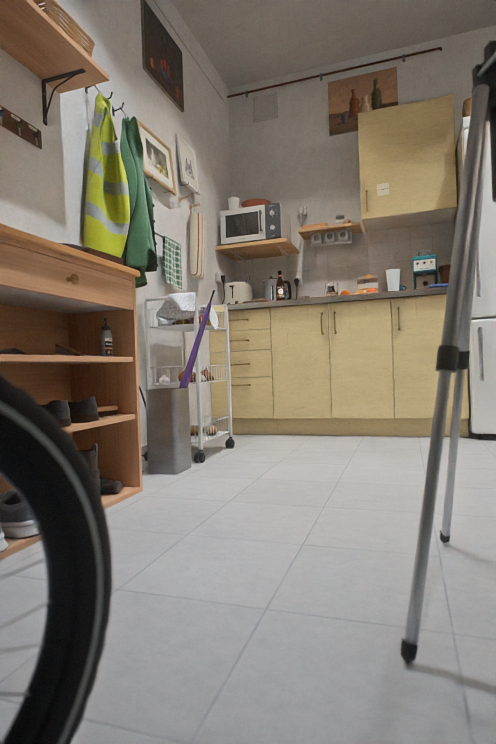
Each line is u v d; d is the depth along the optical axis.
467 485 1.714
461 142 2.734
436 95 3.290
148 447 2.101
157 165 2.570
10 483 0.435
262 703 0.638
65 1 1.937
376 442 2.721
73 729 0.454
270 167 3.672
